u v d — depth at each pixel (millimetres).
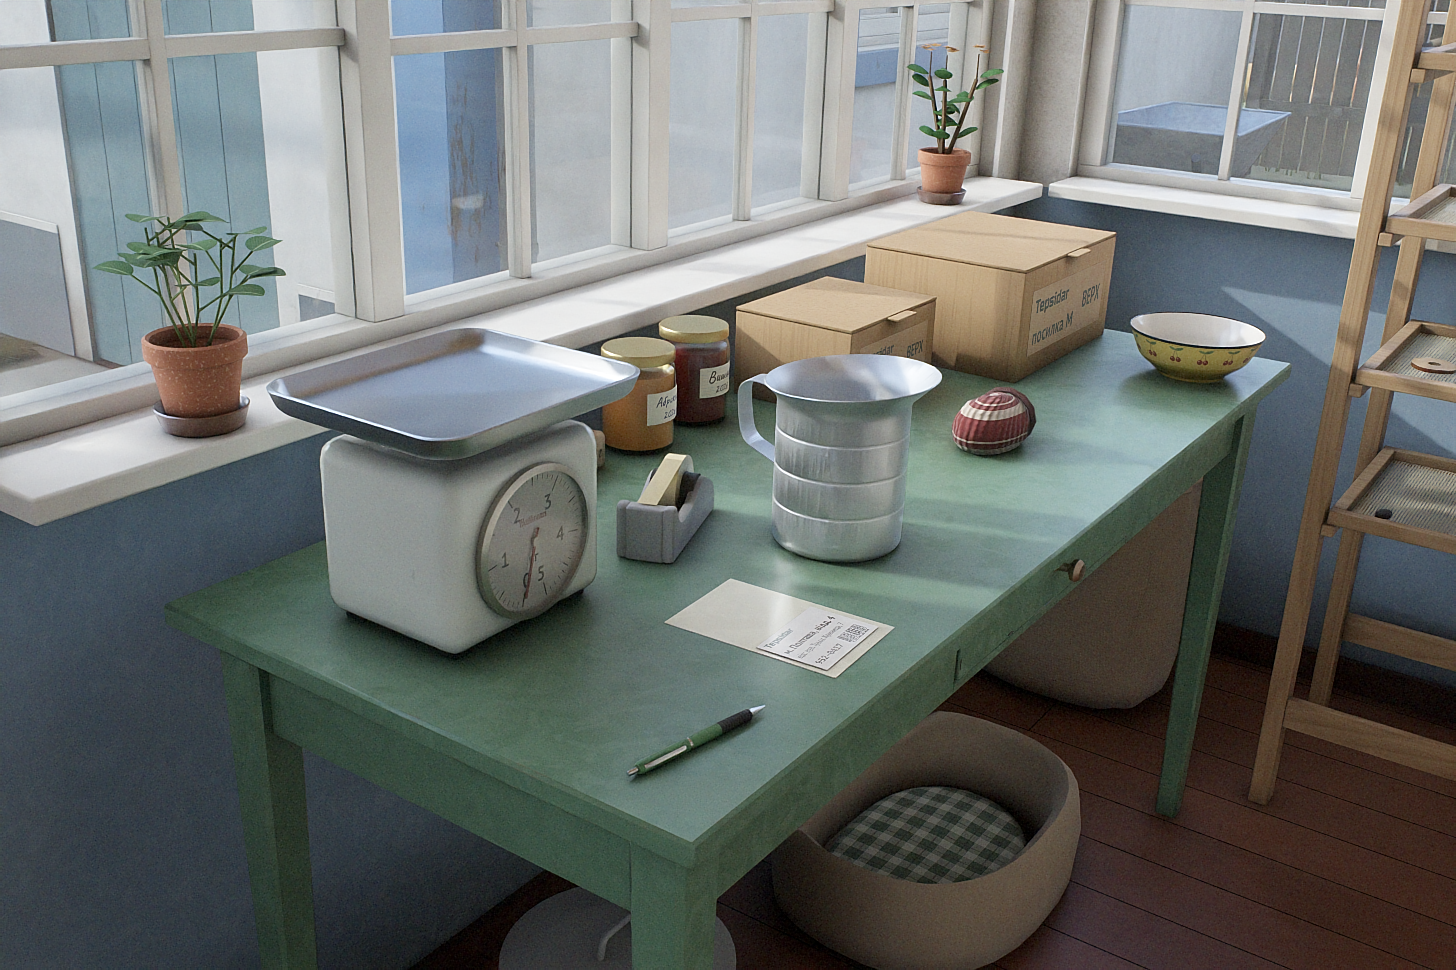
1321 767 2472
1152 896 2132
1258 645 2797
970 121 2694
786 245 2132
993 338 1946
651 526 1369
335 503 1202
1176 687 2247
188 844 1507
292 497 1512
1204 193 2644
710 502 1491
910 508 1528
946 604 1318
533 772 1046
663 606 1297
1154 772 2443
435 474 1136
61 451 1268
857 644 1237
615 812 1004
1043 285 1951
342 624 1248
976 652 1435
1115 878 2169
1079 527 1493
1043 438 1746
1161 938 2044
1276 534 2730
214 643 1242
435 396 1221
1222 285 2655
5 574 1266
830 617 1282
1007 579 1371
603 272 1907
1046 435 1756
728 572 1368
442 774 1182
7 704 1298
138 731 1422
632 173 1952
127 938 1471
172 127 1360
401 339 1620
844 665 1204
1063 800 2098
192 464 1285
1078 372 2004
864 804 2288
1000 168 2746
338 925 1726
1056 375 1988
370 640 1222
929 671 1234
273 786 1328
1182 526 2475
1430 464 2397
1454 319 2446
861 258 2387
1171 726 2272
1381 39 2424
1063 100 2729
